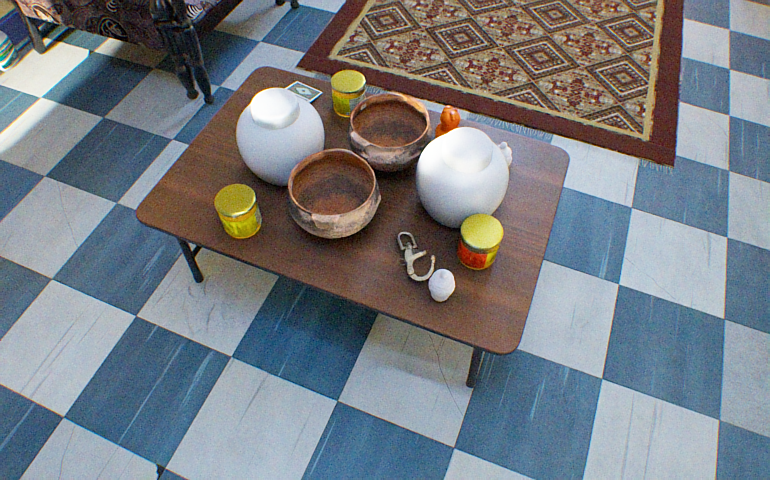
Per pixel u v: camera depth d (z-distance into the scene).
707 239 1.581
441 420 1.266
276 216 1.196
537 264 1.132
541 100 1.922
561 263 1.525
